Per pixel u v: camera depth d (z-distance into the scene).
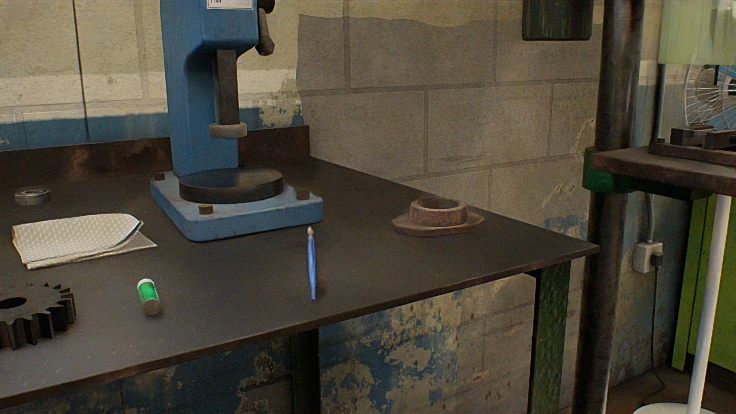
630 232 1.869
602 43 1.201
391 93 1.309
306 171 1.056
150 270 0.584
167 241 0.673
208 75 0.790
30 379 0.387
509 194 1.558
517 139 1.532
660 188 1.128
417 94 1.345
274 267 0.589
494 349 1.651
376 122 1.304
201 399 1.223
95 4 0.976
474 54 1.405
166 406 1.186
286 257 0.618
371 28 1.251
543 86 1.542
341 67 1.233
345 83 1.246
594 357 1.331
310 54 1.192
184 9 0.733
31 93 0.955
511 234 0.686
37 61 0.950
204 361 1.209
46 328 0.442
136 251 0.640
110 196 0.888
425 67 1.341
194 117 0.795
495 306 1.617
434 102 1.373
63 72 0.973
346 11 1.213
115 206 0.830
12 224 0.746
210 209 0.676
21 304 0.470
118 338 0.444
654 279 1.995
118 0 0.993
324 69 1.215
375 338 1.425
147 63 1.038
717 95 1.487
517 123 1.521
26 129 0.961
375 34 1.258
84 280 0.559
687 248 2.006
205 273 0.575
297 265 0.594
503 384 1.701
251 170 0.816
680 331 2.067
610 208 1.246
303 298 0.515
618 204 1.243
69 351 0.424
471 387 1.635
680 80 1.846
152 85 1.050
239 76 1.127
